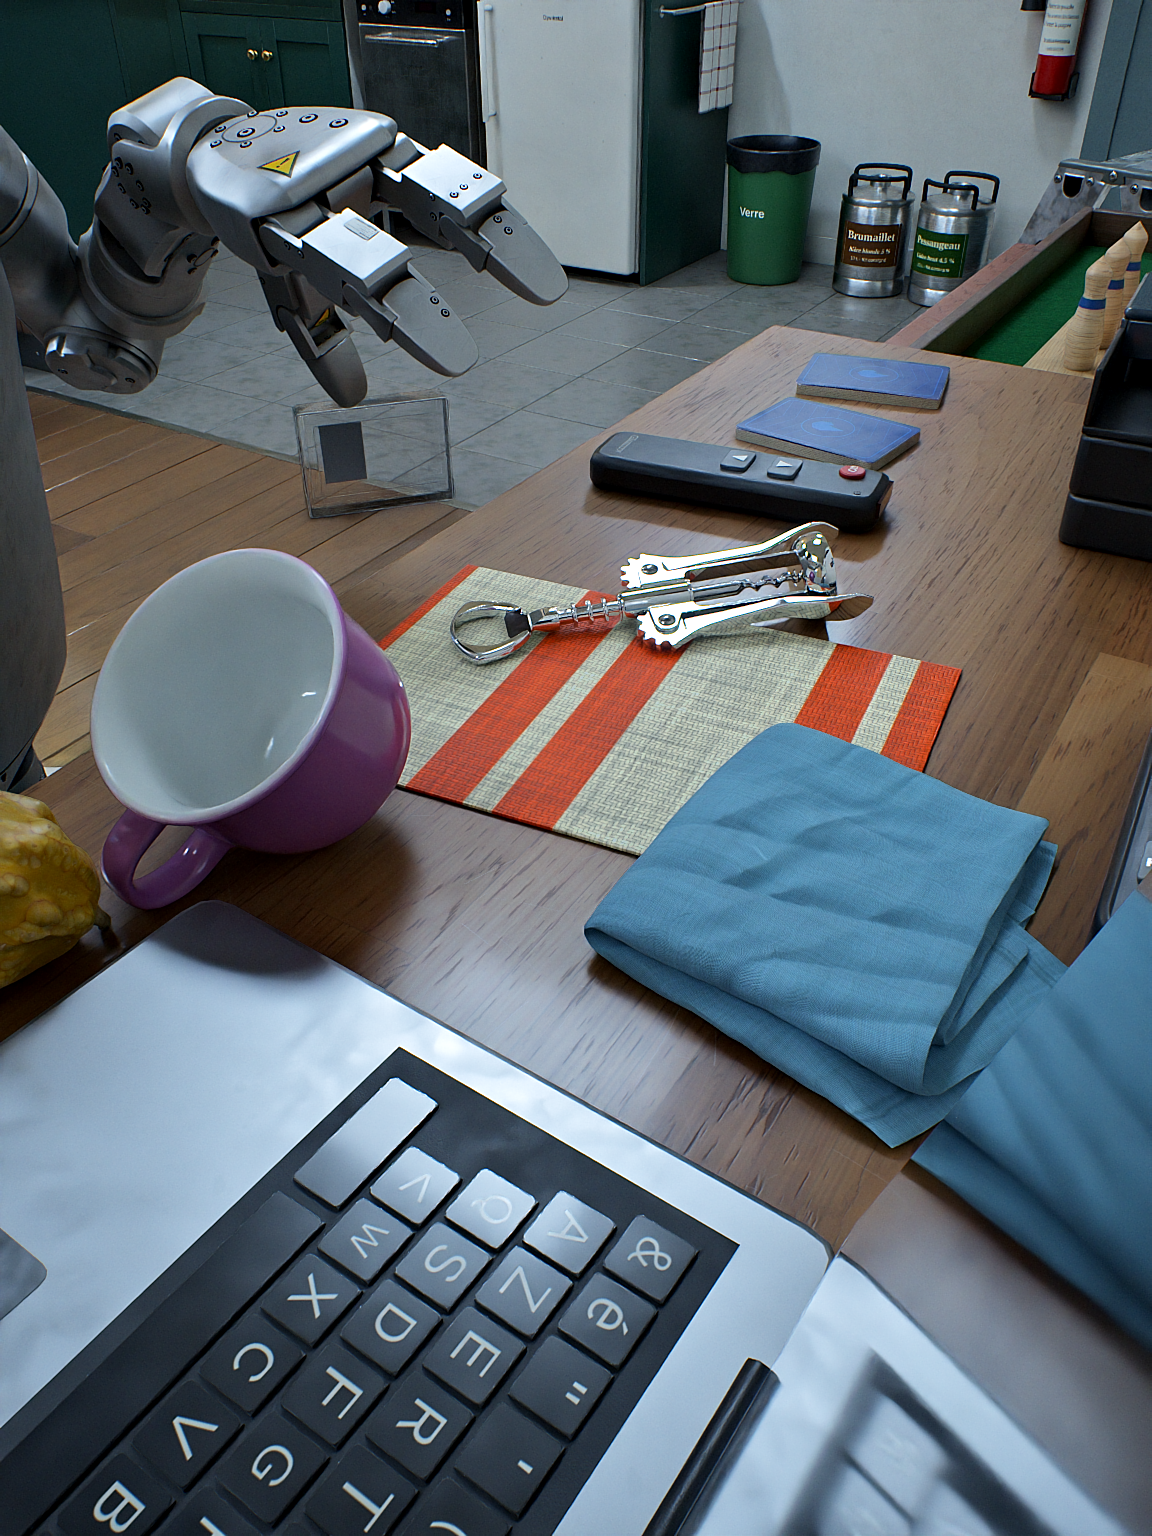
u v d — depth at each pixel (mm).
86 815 434
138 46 4836
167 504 2797
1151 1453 61
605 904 374
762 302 4048
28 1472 244
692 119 4131
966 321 1225
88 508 2777
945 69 3915
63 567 2543
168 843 421
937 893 374
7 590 534
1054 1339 87
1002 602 555
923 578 574
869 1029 324
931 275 3932
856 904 369
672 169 4120
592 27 3797
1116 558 589
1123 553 588
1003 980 356
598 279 4280
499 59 4010
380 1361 262
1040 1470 73
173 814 360
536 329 3826
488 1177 299
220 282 4270
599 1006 360
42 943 351
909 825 409
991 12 3770
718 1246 285
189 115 538
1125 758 458
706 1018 349
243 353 3650
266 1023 341
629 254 4128
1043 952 372
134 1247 286
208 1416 253
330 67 4426
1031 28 3737
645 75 3834
